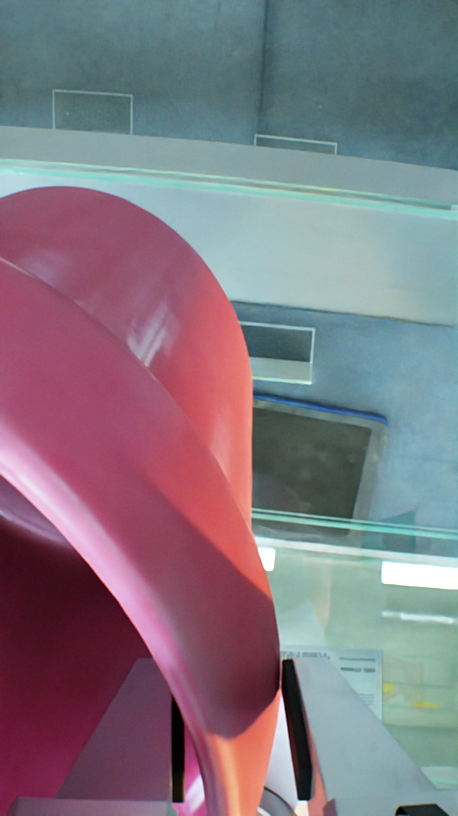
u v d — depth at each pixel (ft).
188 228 1.104
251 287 1.132
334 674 0.598
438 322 1.130
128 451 0.517
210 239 1.108
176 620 0.497
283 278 1.123
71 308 0.554
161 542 0.506
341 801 0.453
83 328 0.548
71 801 0.449
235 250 1.111
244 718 0.542
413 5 2.380
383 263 1.101
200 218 1.096
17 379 0.494
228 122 2.586
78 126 2.628
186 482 0.543
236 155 1.107
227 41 2.477
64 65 2.546
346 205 1.072
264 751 0.584
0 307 0.524
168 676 0.501
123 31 2.487
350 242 1.093
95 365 0.535
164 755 0.508
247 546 0.580
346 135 2.571
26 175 1.089
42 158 1.085
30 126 2.639
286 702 0.589
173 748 0.536
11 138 1.118
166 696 0.570
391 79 2.483
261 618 0.581
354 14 2.409
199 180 1.074
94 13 2.469
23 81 2.576
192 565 0.521
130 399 0.539
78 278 0.651
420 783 0.480
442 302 1.117
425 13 2.387
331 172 1.091
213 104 2.565
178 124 2.601
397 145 2.569
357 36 2.437
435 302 1.118
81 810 0.444
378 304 1.127
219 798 0.529
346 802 0.452
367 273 1.109
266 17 2.436
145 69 2.533
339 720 0.544
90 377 0.527
